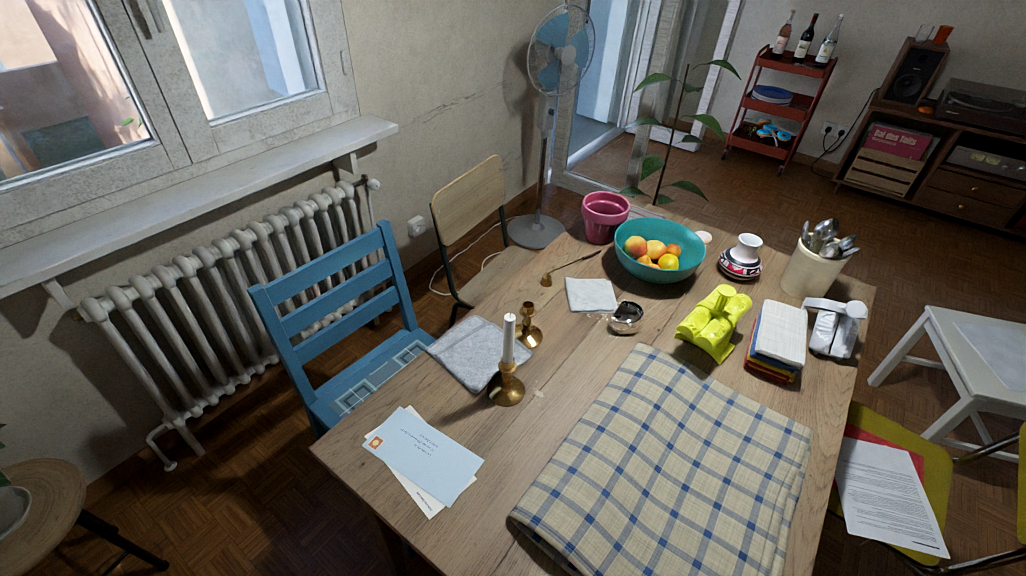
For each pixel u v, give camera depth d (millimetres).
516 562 793
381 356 1499
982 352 1596
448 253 2637
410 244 2357
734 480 906
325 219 1721
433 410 1010
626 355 1144
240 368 1684
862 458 1283
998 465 1780
